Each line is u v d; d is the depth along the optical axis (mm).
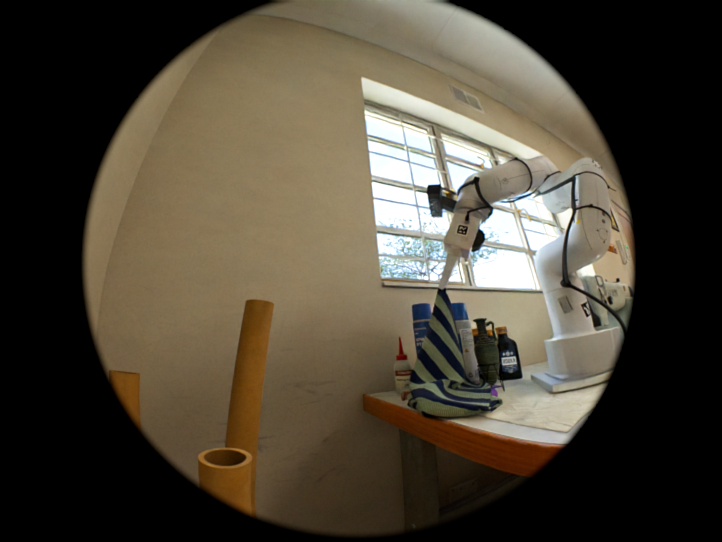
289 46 1000
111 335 439
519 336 866
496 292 898
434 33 1272
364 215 798
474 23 1176
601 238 370
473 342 548
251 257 618
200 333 516
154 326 484
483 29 1206
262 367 364
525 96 1661
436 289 798
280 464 478
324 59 1048
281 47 978
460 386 451
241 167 697
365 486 518
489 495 469
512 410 318
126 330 457
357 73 1095
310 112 881
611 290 589
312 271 665
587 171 430
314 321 619
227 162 686
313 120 871
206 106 727
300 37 1061
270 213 680
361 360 627
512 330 862
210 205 625
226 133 719
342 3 1095
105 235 462
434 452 442
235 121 747
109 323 445
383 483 533
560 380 385
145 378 442
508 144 1524
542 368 682
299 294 630
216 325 534
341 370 600
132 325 466
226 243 607
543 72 1429
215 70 797
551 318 464
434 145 1300
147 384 439
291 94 882
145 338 469
